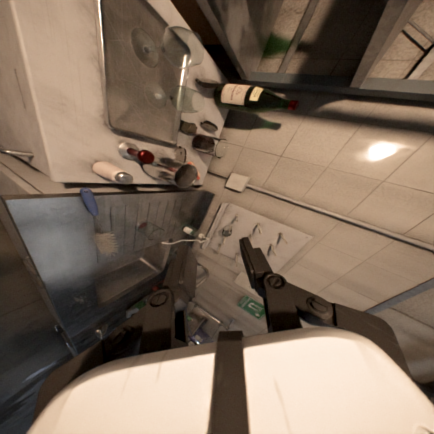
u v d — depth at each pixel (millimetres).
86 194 373
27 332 1446
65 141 316
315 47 492
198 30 471
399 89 408
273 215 743
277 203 715
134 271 1016
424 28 390
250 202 778
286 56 509
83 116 315
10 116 344
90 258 517
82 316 674
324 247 680
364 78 402
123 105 353
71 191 390
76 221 407
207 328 1391
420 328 608
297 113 569
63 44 247
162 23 317
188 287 87
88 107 313
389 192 521
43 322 1522
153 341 56
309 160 600
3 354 1387
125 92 342
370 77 425
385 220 550
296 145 604
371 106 476
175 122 480
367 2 418
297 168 628
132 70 329
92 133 342
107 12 260
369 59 346
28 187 352
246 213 786
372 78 423
